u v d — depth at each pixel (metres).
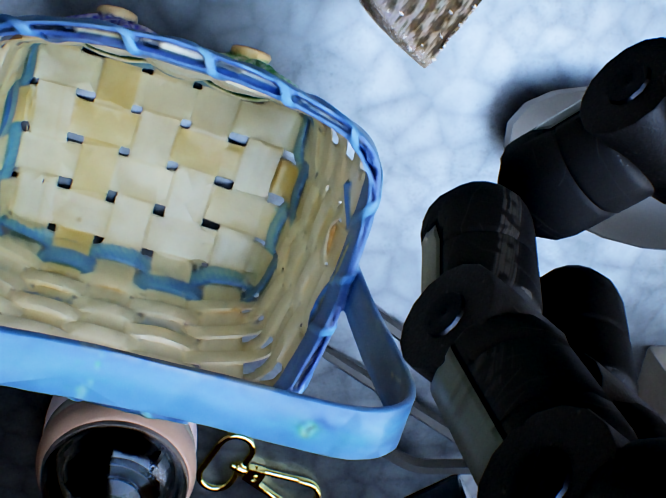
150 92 0.499
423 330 0.132
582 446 0.099
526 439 0.106
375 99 0.516
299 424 0.313
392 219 0.546
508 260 0.136
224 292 0.523
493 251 0.136
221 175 0.521
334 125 0.396
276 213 0.524
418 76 0.513
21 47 0.453
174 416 0.312
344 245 0.427
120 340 0.467
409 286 0.564
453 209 0.145
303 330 0.455
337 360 0.571
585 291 0.153
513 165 0.160
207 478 0.609
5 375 0.300
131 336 0.473
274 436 0.315
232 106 0.504
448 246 0.140
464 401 0.118
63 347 0.299
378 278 0.561
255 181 0.523
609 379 0.138
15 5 0.479
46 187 0.514
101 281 0.498
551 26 0.508
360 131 0.400
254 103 0.504
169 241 0.527
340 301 0.422
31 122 0.500
